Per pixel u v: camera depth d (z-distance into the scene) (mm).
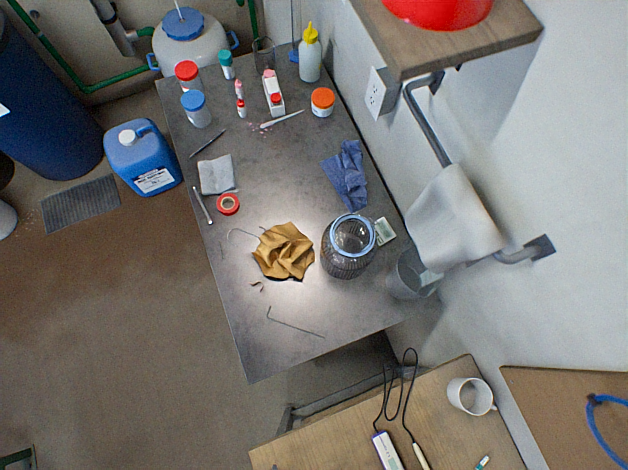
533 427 731
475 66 561
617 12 346
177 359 1716
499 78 523
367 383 1519
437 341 1141
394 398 894
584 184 451
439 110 696
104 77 2017
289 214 1023
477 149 629
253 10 1800
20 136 1585
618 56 360
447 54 403
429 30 414
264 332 918
